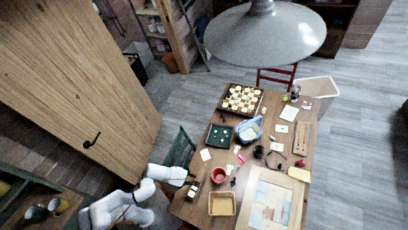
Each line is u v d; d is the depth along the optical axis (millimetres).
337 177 1953
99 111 1612
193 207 1323
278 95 1774
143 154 2308
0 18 960
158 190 1605
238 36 643
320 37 616
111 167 1782
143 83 3236
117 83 1811
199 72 3260
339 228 1707
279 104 1712
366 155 2032
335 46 2772
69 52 1327
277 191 1259
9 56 1002
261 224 1165
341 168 1997
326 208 1812
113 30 3297
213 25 751
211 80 3096
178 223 1433
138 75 3073
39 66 1145
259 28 626
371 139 2122
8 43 996
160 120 2702
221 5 3273
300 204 1187
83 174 1858
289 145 1475
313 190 1919
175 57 3044
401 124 2166
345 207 1792
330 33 2662
